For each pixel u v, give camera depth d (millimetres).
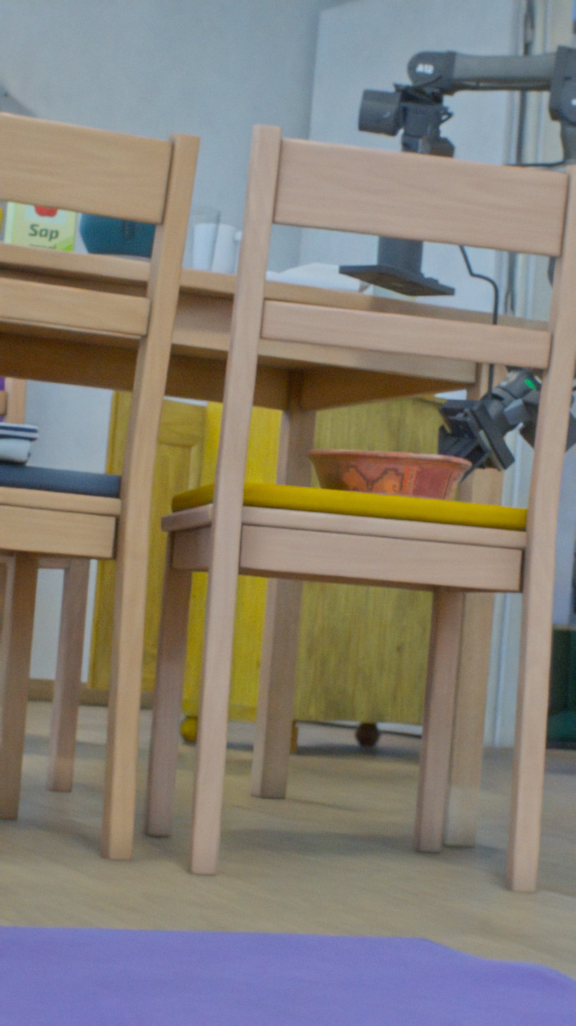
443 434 2966
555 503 2680
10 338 3632
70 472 2692
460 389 3288
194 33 7183
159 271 2659
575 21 6880
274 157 2575
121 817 2633
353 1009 1672
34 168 2587
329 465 2795
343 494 2678
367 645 5360
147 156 2642
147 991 1679
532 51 6486
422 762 3050
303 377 3813
